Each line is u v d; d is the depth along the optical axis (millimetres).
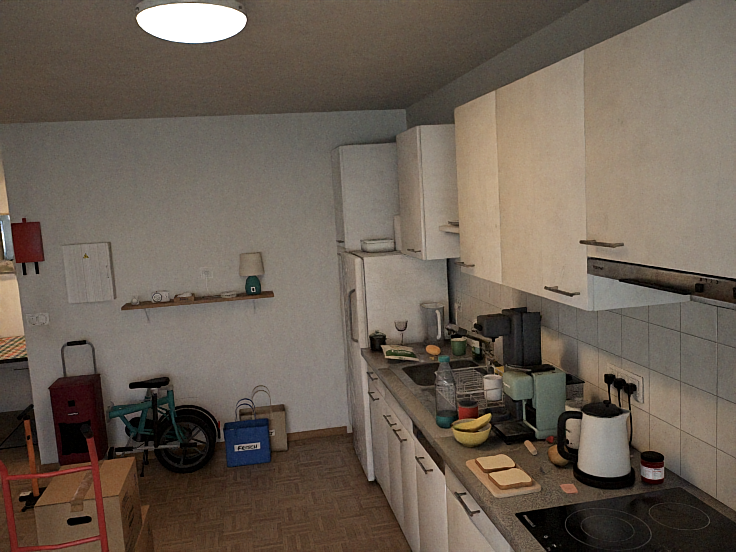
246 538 3455
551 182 1900
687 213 1328
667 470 1978
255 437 4404
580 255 1769
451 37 2616
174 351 4597
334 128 4640
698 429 1831
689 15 1275
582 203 1736
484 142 2392
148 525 3114
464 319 3780
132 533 2763
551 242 1932
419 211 3357
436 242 3370
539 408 2248
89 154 4348
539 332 2413
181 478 4272
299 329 4752
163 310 4552
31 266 4355
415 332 3889
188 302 4383
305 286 4726
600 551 1558
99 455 4208
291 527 3542
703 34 1241
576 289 1807
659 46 1371
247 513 3733
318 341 4789
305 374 4798
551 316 2675
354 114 4656
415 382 3371
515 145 2126
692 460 1868
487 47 2841
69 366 4473
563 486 1904
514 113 2113
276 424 4601
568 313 2529
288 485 4068
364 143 4693
